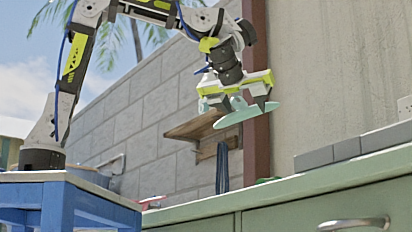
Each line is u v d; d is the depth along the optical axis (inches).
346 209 27.21
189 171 91.07
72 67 40.73
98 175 109.09
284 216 31.36
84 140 143.70
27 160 37.32
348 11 64.60
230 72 45.06
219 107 48.36
